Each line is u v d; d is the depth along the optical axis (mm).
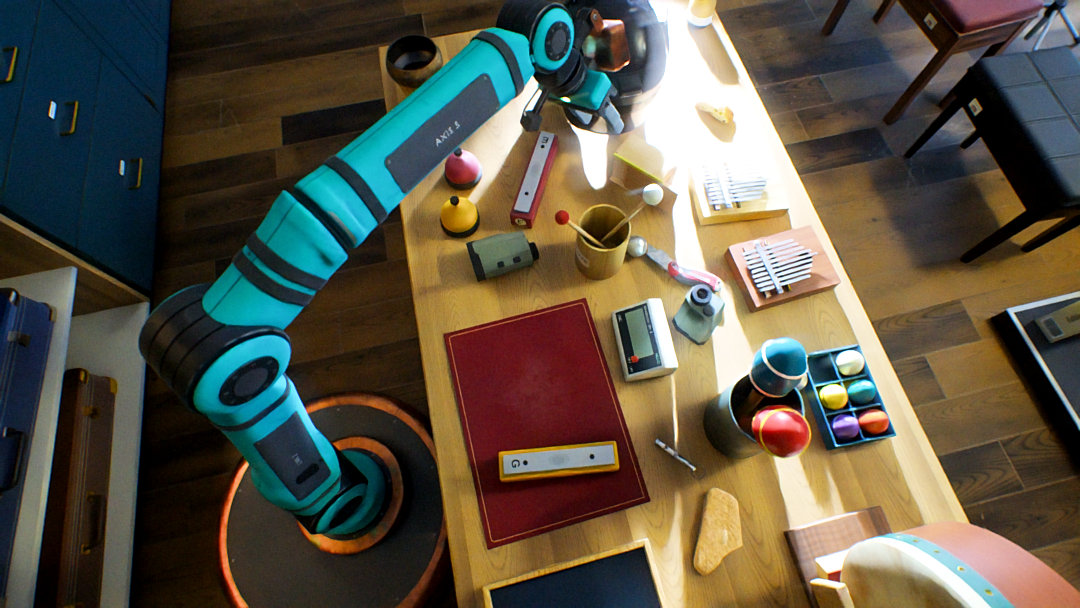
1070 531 1634
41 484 1333
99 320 1804
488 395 955
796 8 2524
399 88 1240
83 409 1560
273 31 2479
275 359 594
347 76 2368
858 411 938
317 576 1201
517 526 870
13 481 1258
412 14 2517
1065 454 1723
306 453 834
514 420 937
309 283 593
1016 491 1680
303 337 1892
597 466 868
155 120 2081
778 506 883
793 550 844
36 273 1562
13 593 1239
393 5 2542
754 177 1098
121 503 1577
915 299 1938
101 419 1618
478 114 657
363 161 584
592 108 787
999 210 2083
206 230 2064
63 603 1364
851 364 922
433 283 1045
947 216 2074
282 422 722
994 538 612
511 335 998
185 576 1598
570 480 898
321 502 986
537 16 655
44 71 1575
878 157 2185
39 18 1600
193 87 2348
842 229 2053
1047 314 1770
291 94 2329
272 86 2348
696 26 1298
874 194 2115
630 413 945
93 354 1757
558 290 1038
